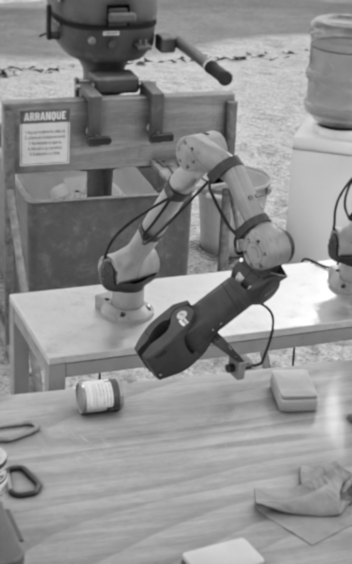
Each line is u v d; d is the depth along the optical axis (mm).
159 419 2345
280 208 5557
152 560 1957
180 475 2178
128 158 4130
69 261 4286
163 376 2368
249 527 2048
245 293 2373
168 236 4357
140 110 4080
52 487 2126
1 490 1990
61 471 2172
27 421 2299
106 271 2648
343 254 2839
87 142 3954
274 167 6041
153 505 2093
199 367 4209
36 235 4216
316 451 2268
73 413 2349
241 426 2335
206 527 2043
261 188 4953
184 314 2357
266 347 2486
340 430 2337
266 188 4997
